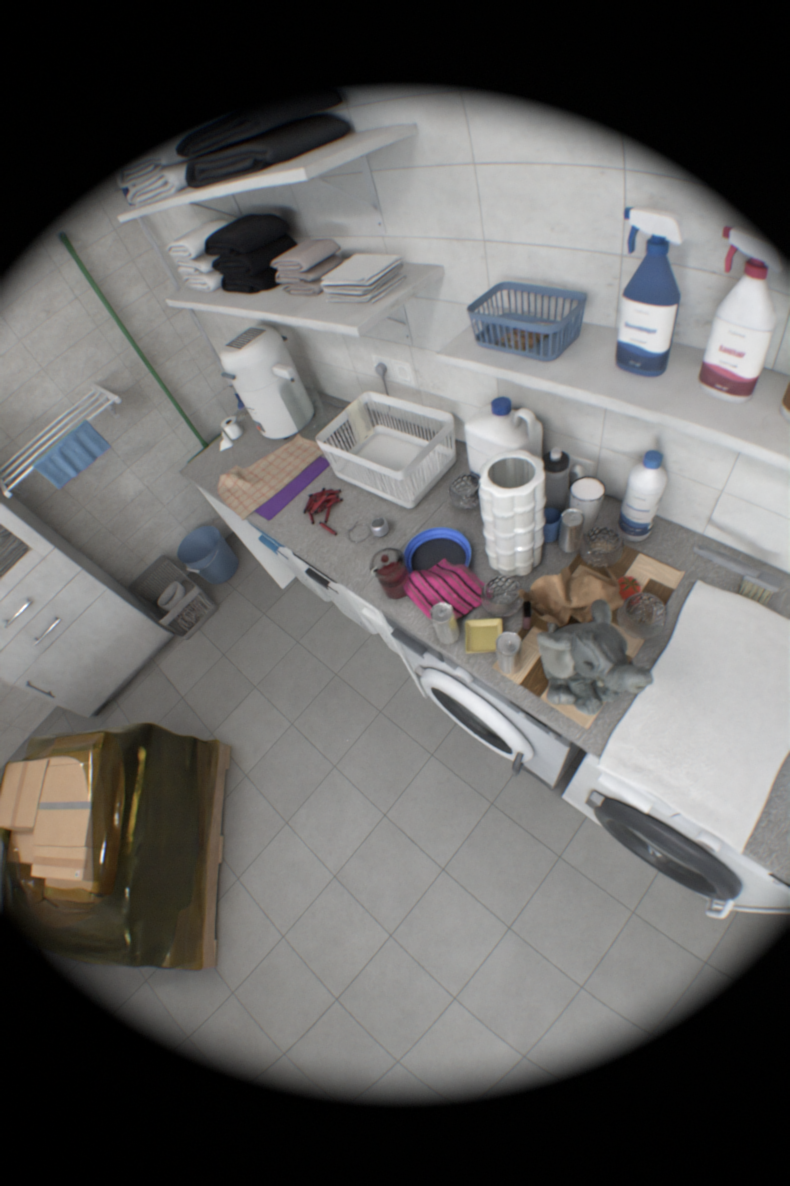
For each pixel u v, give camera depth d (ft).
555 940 4.486
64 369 5.667
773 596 3.026
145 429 6.976
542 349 2.560
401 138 2.364
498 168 2.343
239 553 8.870
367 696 6.585
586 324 2.777
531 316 2.873
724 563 3.036
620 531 3.573
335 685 6.806
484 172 2.416
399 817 5.592
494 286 2.801
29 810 4.592
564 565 3.592
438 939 4.757
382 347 4.380
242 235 3.352
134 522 7.579
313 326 3.186
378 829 5.570
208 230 3.813
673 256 2.128
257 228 3.393
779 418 2.006
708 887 3.373
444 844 5.302
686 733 2.707
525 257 2.720
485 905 4.843
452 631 3.304
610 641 2.441
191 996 4.872
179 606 7.477
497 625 3.426
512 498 2.904
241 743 6.652
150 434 7.077
